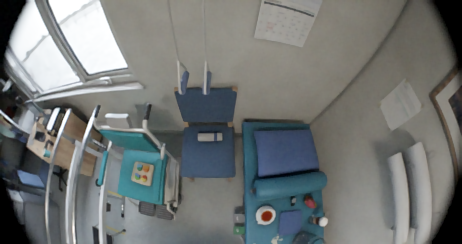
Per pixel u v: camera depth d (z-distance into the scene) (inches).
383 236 11.06
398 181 11.93
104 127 26.70
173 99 41.60
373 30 15.98
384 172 18.55
